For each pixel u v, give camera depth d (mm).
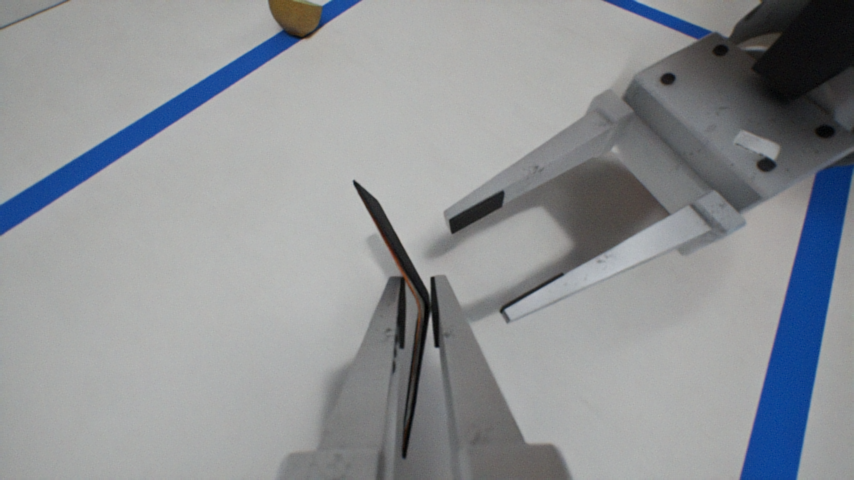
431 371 245
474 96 378
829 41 130
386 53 406
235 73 379
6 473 208
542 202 316
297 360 245
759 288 285
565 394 241
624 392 244
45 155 318
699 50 168
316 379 239
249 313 258
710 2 486
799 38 136
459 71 396
